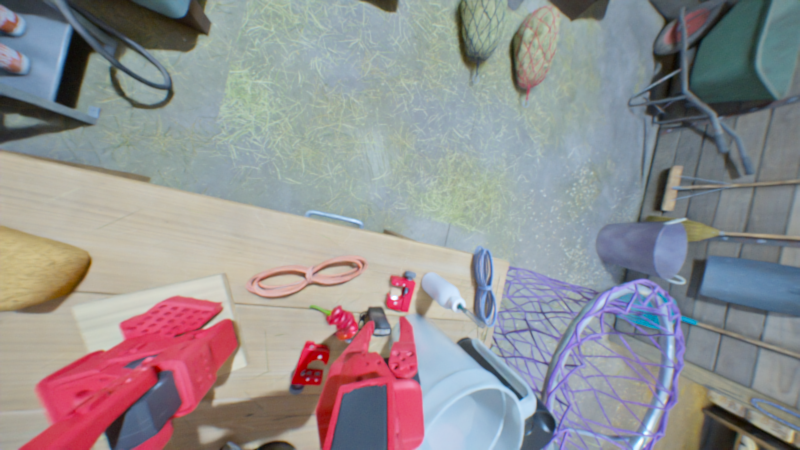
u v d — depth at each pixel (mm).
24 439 210
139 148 835
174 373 155
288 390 290
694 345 1570
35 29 646
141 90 825
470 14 1125
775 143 1447
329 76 1046
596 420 2066
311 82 1021
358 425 81
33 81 652
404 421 110
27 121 735
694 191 1740
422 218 1274
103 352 188
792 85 1437
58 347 213
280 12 958
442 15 1222
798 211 1321
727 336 1453
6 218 196
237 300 262
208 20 860
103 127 798
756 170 1492
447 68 1257
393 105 1164
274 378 283
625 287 413
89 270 217
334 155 1080
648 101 1800
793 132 1396
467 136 1338
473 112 1340
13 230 192
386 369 119
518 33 1296
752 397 1316
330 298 300
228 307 249
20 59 625
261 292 251
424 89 1214
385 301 328
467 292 380
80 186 210
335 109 1064
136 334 210
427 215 1283
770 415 1241
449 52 1249
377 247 318
